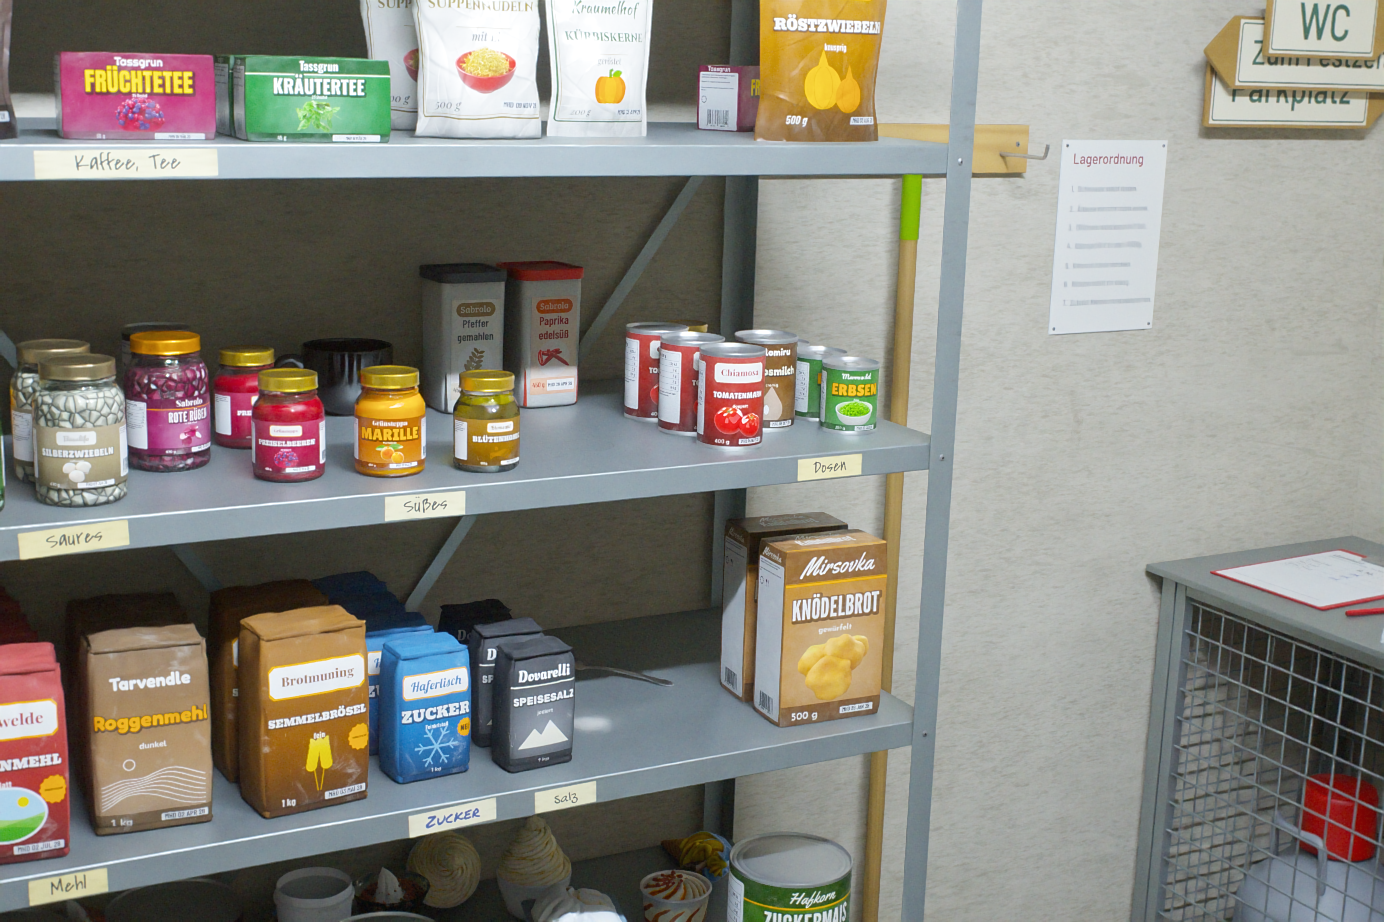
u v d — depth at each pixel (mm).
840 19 2027
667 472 1980
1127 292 2907
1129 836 3171
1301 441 3171
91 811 1837
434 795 1954
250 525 1770
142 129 1703
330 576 2216
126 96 1690
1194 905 3063
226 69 1785
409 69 1986
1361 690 3290
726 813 2714
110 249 2152
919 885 2273
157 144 1655
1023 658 2968
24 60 2064
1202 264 2976
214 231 2206
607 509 2543
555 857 2423
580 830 2632
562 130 1992
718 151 1928
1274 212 3028
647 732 2152
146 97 1698
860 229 2646
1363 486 3250
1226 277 3007
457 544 2431
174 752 1833
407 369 1909
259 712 1857
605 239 2456
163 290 2191
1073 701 3041
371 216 2295
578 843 2635
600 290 2468
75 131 1680
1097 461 2956
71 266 2135
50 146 1611
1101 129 2819
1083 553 2983
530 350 2243
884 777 2803
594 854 2652
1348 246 3127
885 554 2192
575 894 2291
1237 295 3027
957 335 2124
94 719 1796
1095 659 3045
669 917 2405
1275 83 2881
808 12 2008
